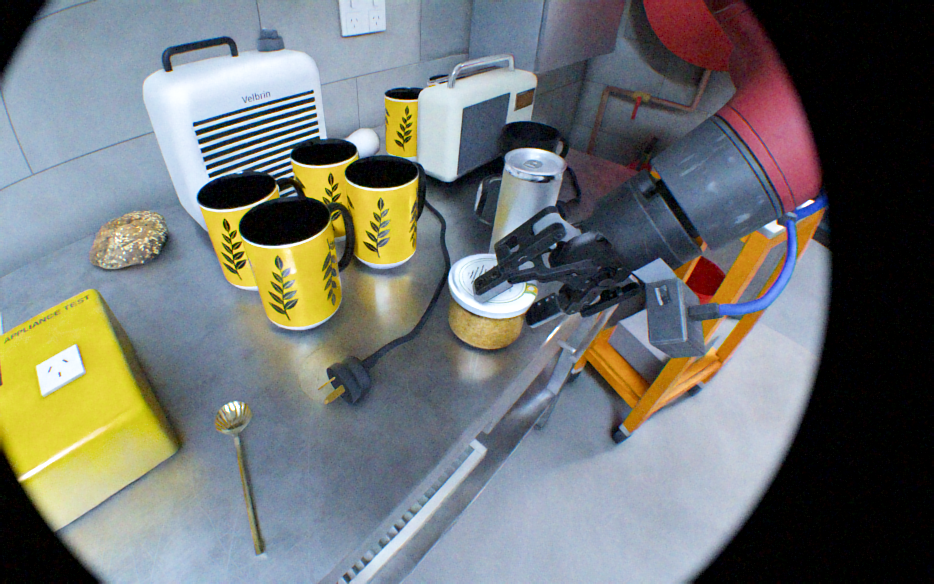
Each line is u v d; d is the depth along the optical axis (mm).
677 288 222
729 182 206
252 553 242
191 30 531
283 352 380
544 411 1039
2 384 254
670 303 223
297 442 308
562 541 939
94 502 250
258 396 341
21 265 494
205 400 337
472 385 349
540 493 1045
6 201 447
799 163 179
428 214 581
